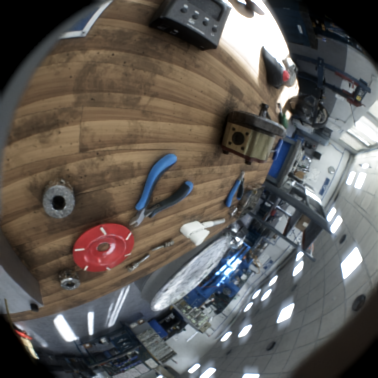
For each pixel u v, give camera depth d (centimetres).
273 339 201.1
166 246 28.6
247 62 15.8
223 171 31.3
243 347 270.0
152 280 50.7
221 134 23.4
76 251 12.7
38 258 8.6
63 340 94.4
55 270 11.3
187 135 18.3
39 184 7.2
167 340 443.0
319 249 360.1
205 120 18.9
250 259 339.3
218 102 18.3
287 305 299.1
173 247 33.8
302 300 246.0
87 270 15.3
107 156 12.0
